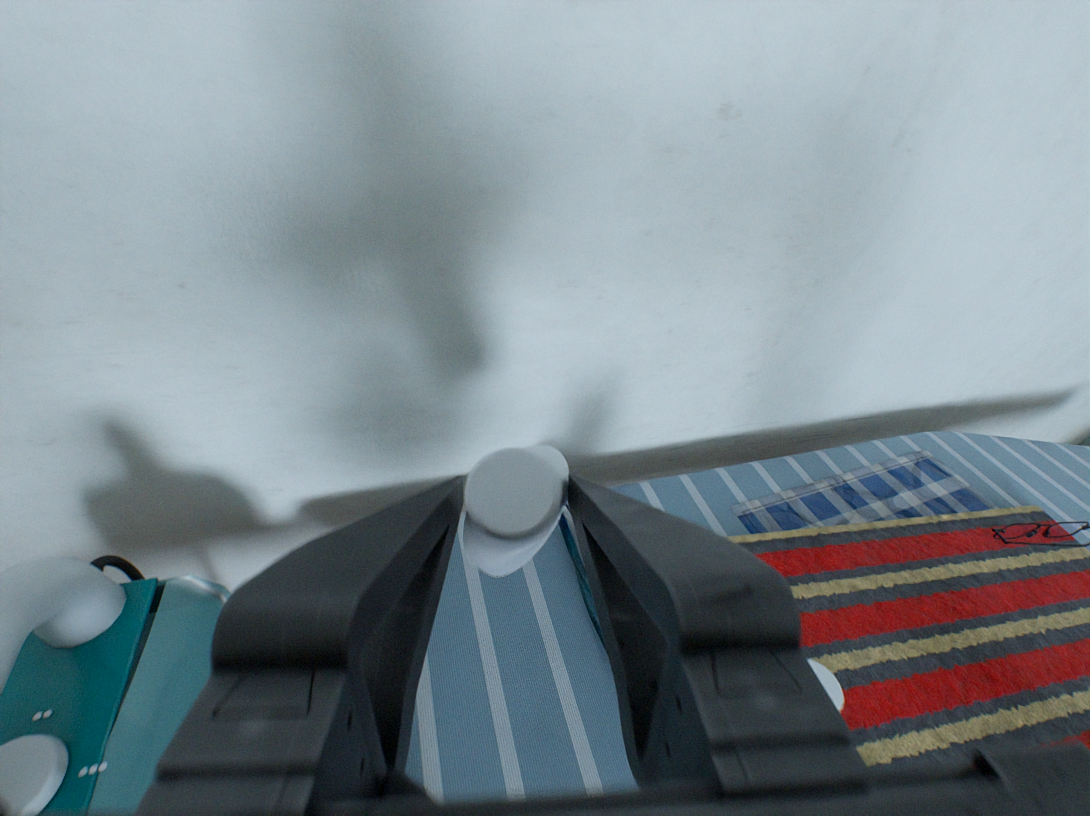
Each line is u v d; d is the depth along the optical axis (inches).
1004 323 21.56
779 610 2.73
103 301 9.95
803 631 13.79
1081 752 2.27
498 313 13.12
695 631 2.67
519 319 13.47
